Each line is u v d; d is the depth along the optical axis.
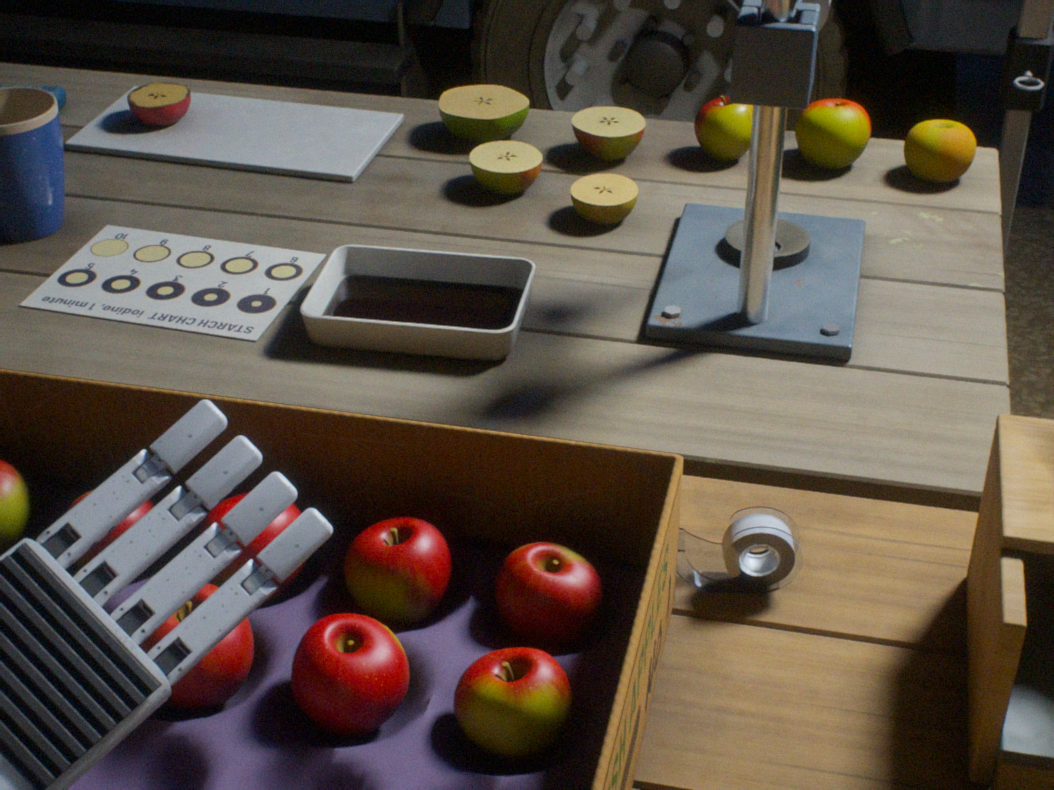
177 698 0.853
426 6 3.018
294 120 1.579
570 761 0.824
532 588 0.894
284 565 0.607
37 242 1.380
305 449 0.976
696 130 1.496
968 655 0.927
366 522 0.997
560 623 0.897
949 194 1.452
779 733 0.883
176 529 0.601
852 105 1.467
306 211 1.428
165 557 0.989
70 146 1.536
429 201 1.444
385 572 0.905
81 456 1.021
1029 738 0.863
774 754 0.870
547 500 0.955
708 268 1.306
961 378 1.192
